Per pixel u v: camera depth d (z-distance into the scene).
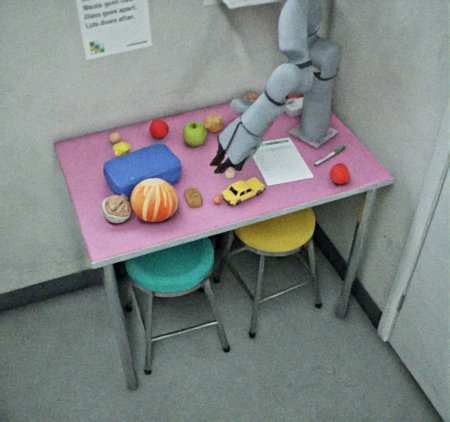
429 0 1.502
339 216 2.350
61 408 2.011
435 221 1.759
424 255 1.861
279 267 2.508
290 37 1.371
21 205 2.014
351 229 2.283
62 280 2.324
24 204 2.016
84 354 2.176
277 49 2.010
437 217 1.744
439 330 1.884
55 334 2.237
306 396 2.069
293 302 2.374
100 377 2.107
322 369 2.150
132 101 1.920
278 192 1.735
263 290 2.417
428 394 2.045
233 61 1.973
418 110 1.688
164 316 2.313
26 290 2.281
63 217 2.126
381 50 1.776
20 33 1.613
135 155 1.730
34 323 2.271
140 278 1.880
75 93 1.816
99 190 1.728
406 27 1.628
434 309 1.883
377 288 2.208
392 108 1.809
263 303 2.369
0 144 1.824
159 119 1.877
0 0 1.526
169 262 1.916
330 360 2.179
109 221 1.635
